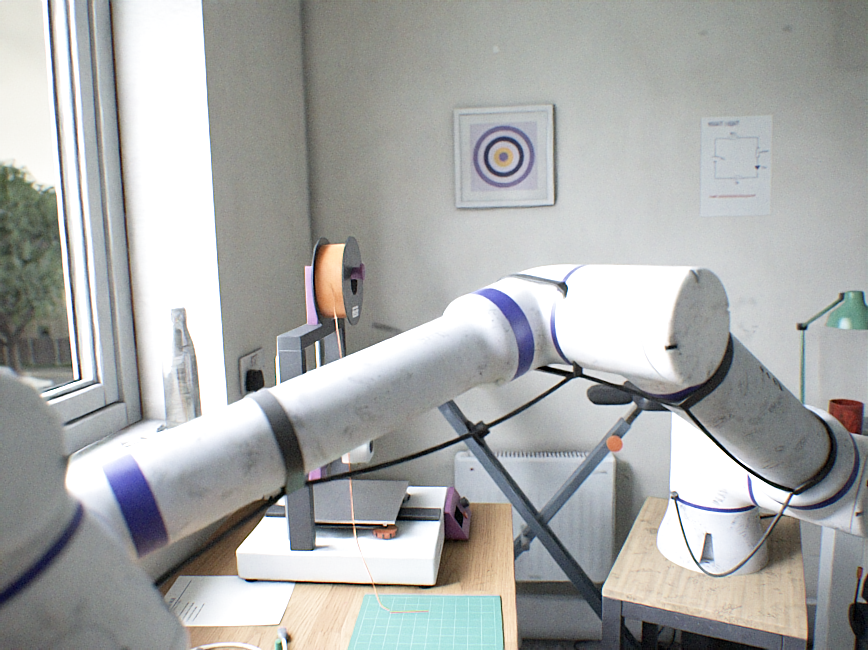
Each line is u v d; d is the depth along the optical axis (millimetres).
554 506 1713
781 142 1884
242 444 529
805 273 1924
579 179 1958
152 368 1407
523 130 1942
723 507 1124
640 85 1905
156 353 1401
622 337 633
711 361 641
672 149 1919
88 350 1286
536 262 2003
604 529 1987
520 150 1950
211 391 1399
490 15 1924
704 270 623
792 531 1273
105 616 346
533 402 691
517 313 701
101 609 345
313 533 1063
